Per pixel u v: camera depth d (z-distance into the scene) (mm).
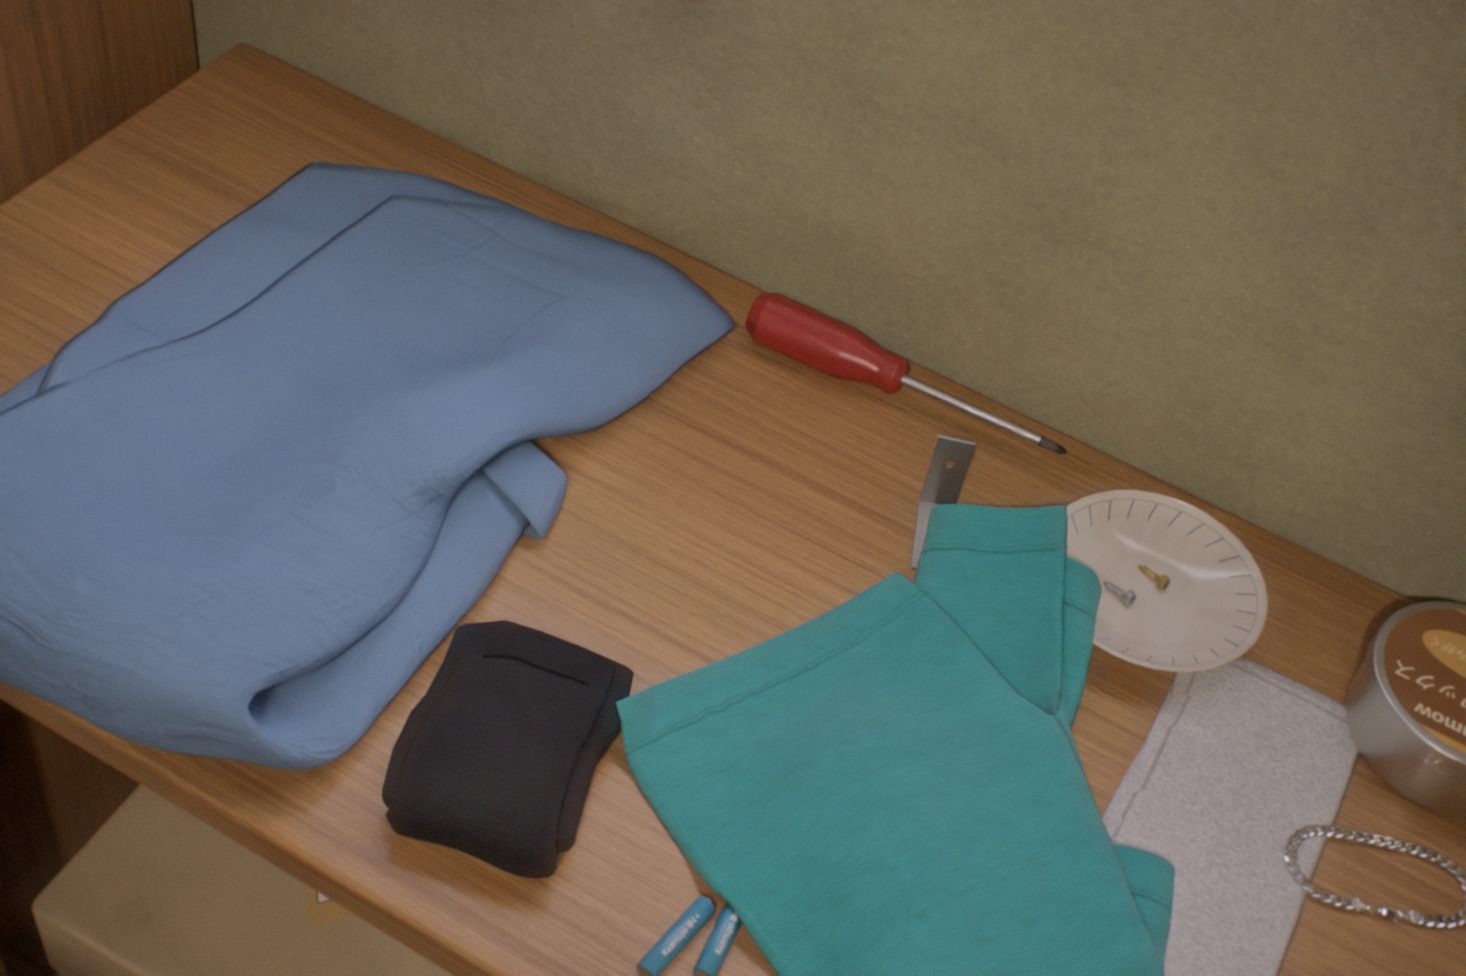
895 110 940
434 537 856
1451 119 795
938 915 756
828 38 933
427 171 1088
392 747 812
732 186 1028
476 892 769
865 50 926
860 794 790
